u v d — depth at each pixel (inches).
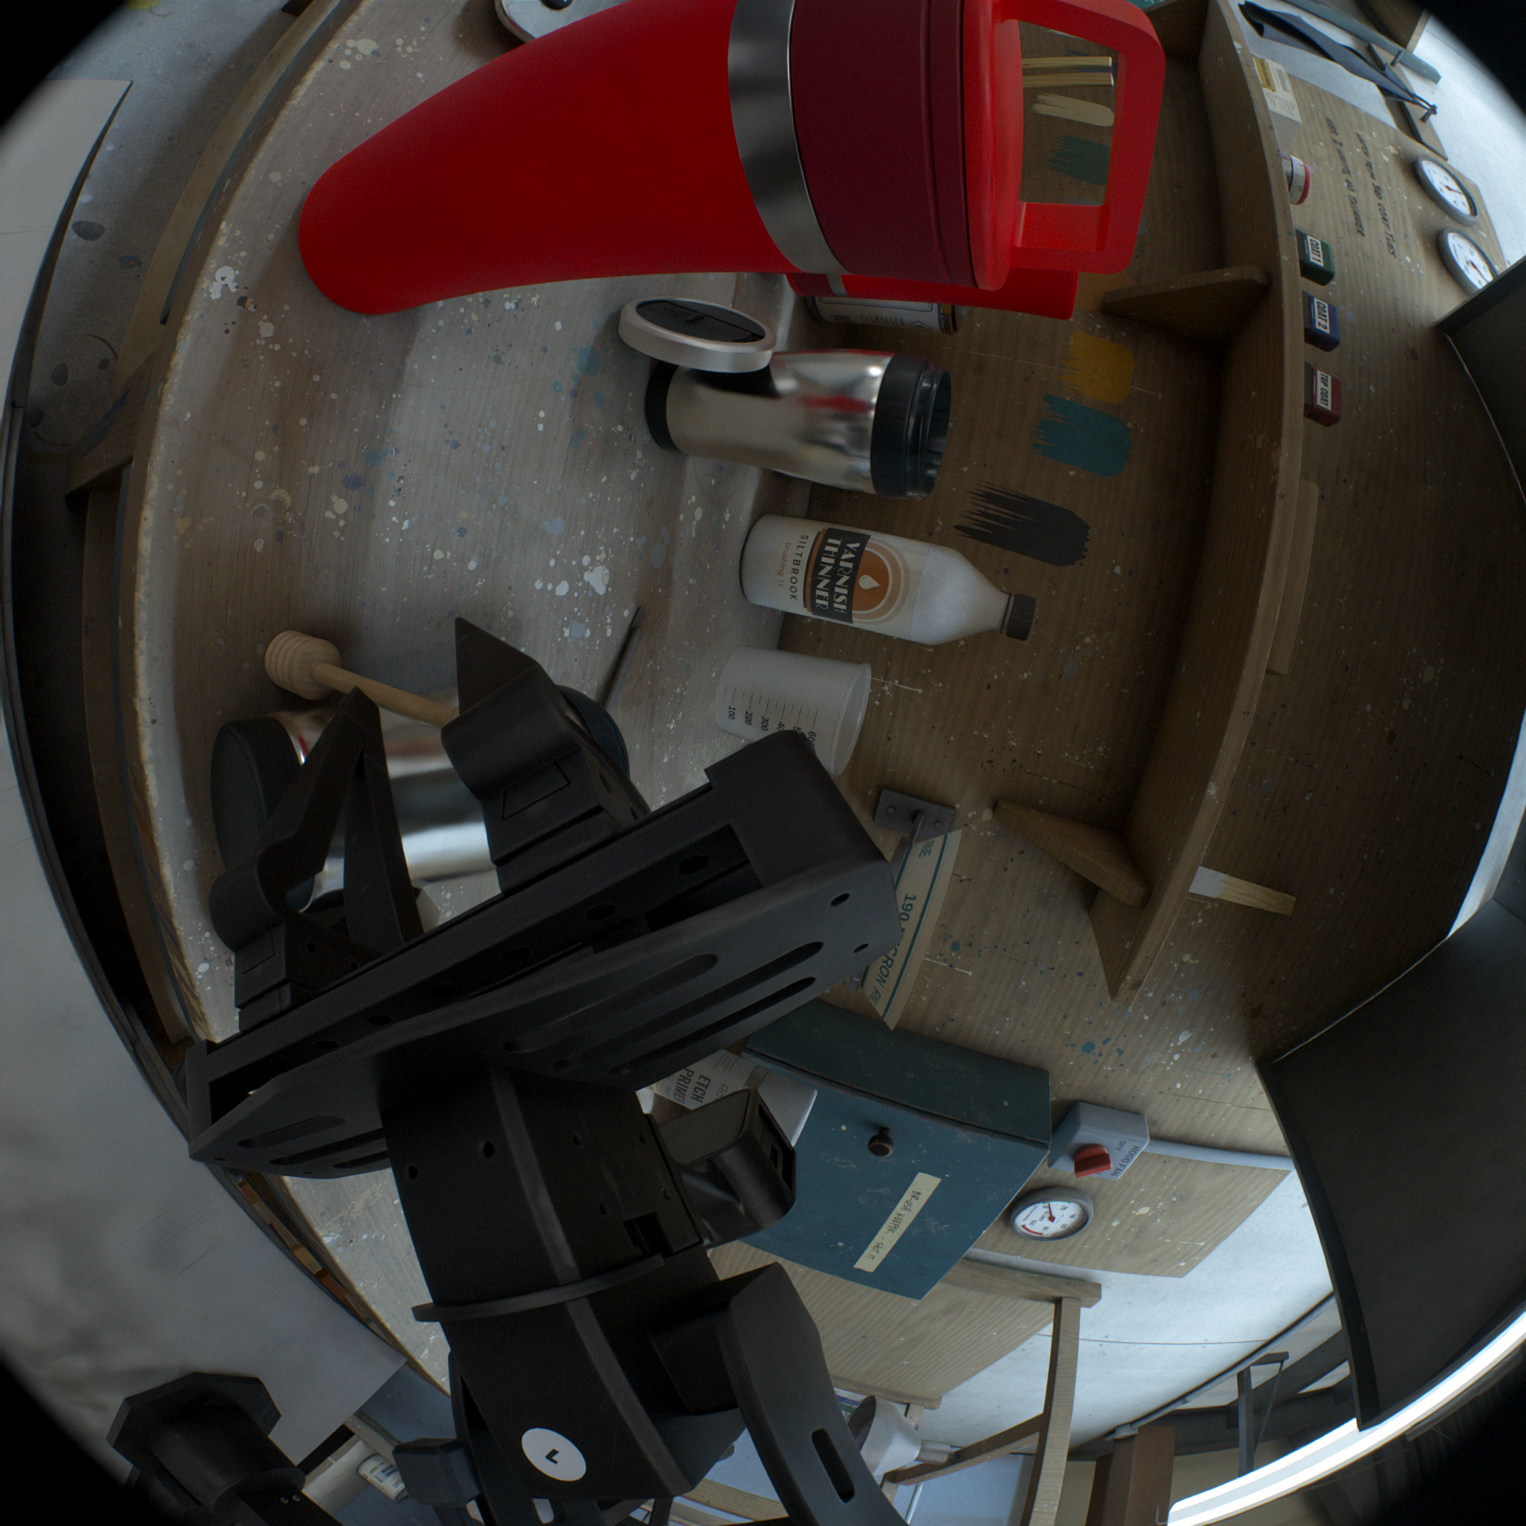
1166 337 17.51
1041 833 20.88
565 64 2.29
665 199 3.22
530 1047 2.84
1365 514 15.70
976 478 21.74
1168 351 17.65
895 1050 25.47
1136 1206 24.21
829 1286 32.93
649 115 2.53
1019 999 24.91
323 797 4.40
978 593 17.93
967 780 24.14
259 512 5.52
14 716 13.03
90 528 14.49
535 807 3.39
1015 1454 33.95
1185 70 11.48
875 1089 22.80
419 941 3.25
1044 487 20.88
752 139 2.59
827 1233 24.70
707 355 9.67
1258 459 13.73
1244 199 11.58
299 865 3.79
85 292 9.94
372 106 3.54
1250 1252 22.42
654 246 3.84
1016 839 23.83
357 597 7.50
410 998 3.05
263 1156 2.79
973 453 21.56
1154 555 19.85
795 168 2.75
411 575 8.35
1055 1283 26.77
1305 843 19.14
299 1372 7.94
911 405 10.10
